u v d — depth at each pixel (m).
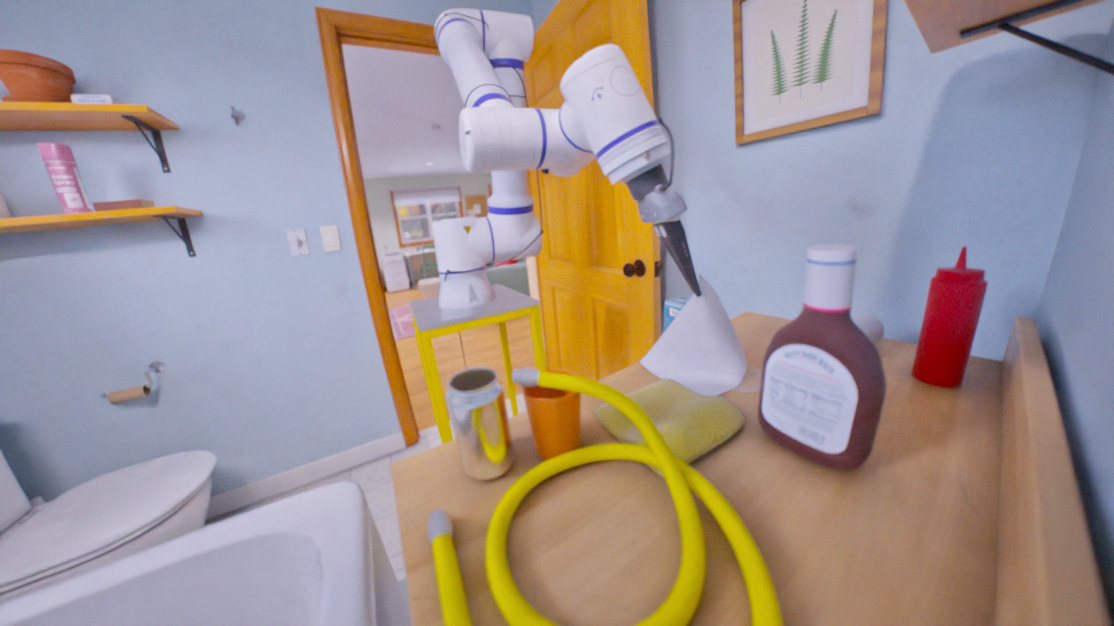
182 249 1.032
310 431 1.350
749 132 0.816
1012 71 0.434
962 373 0.374
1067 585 0.122
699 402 0.397
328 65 1.163
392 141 3.883
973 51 0.464
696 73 0.919
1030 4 0.290
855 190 0.655
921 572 0.194
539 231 1.043
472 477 0.335
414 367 2.591
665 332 0.527
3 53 0.663
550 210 1.603
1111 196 0.263
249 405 1.211
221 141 1.042
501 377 2.299
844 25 0.590
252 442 1.232
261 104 1.085
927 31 0.345
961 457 0.278
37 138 0.803
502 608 0.204
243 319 1.163
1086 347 0.244
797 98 0.699
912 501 0.245
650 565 0.232
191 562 0.255
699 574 0.209
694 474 0.286
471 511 0.301
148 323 1.008
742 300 0.956
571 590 0.221
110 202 0.819
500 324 1.334
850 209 0.671
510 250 1.030
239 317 1.155
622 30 0.916
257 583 0.275
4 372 0.831
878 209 0.626
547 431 0.345
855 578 0.199
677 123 1.020
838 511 0.250
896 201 0.597
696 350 0.497
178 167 0.991
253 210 1.129
